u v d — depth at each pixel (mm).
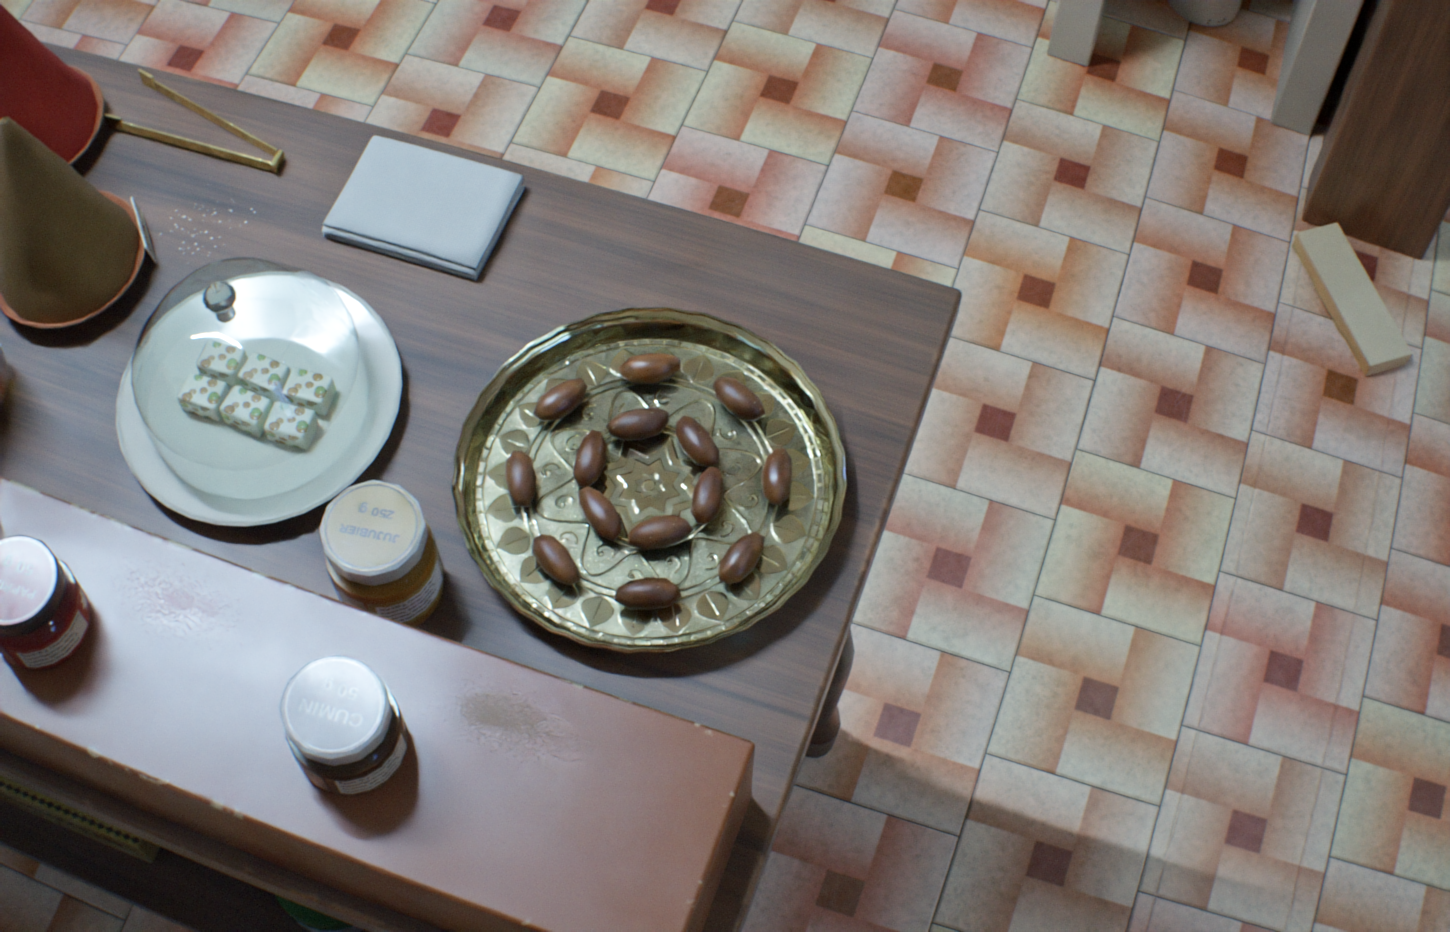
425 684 1019
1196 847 1899
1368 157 2165
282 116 1333
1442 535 2090
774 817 1080
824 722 1863
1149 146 2364
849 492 1188
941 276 2250
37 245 1174
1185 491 2111
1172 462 2130
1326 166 2208
